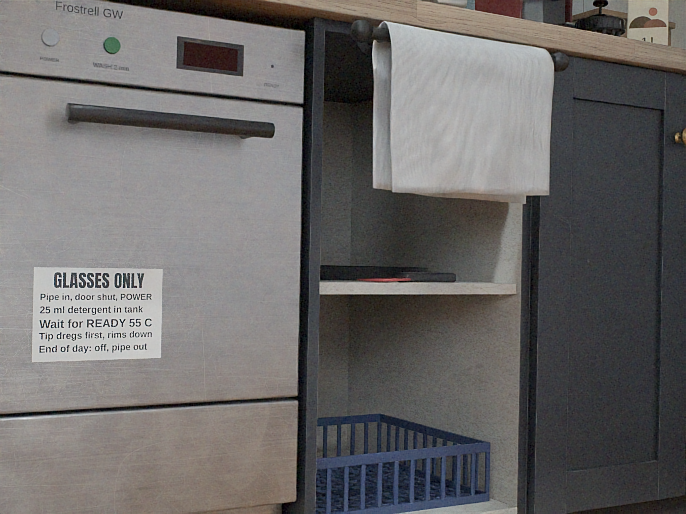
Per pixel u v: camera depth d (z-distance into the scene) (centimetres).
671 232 180.4
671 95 180.2
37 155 125.1
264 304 141.2
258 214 140.7
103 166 129.4
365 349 207.5
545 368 165.2
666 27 180.4
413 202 193.2
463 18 153.9
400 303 196.4
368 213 207.6
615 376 174.5
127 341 131.0
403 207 196.2
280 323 142.5
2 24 123.3
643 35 181.5
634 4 182.0
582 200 170.4
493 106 146.9
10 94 123.4
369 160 207.7
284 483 142.9
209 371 137.0
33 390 125.0
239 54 139.5
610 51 169.7
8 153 123.3
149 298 132.5
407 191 139.0
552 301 166.0
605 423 173.3
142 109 132.0
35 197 125.0
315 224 145.3
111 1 130.3
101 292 129.2
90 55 128.9
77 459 127.8
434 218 187.0
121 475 130.7
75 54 127.9
